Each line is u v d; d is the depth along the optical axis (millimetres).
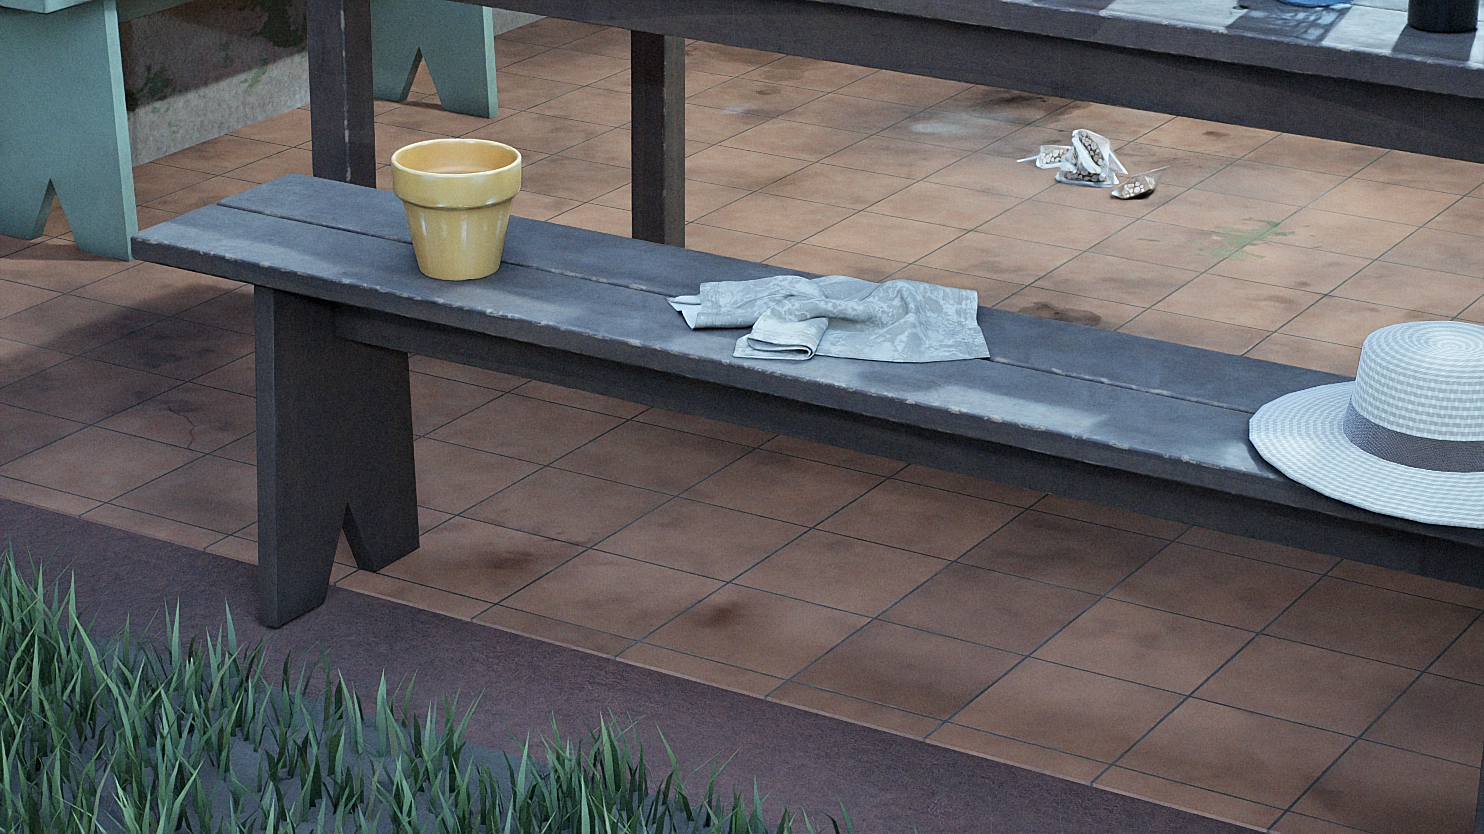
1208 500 3392
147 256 3853
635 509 4285
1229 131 5933
